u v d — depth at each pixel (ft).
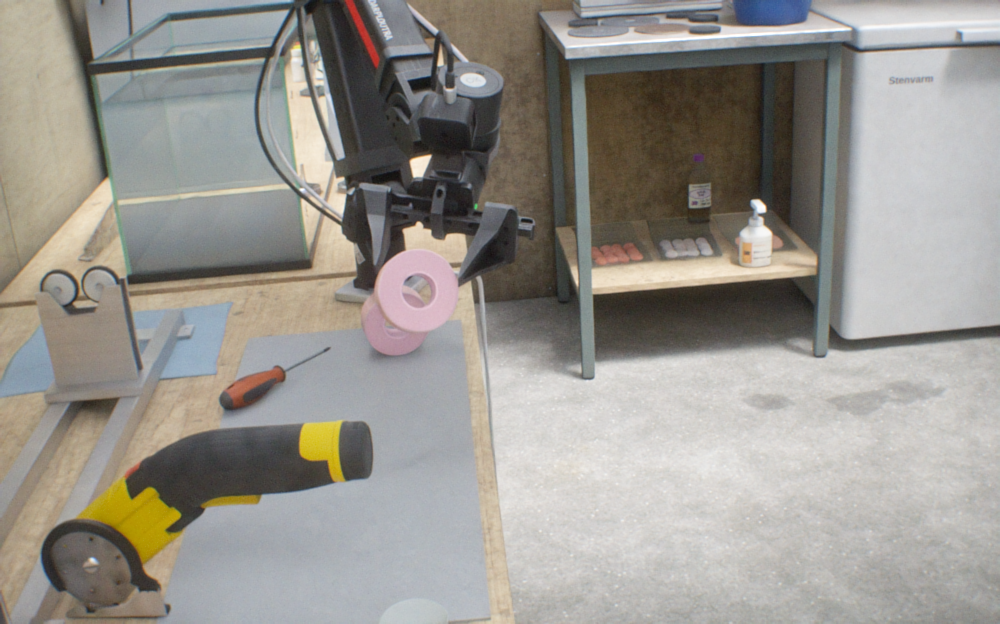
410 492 2.955
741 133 10.622
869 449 8.033
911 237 9.133
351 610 2.502
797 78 10.035
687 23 8.926
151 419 3.449
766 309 10.503
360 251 4.197
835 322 9.609
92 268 3.382
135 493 2.407
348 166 4.071
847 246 9.181
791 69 10.418
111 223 5.421
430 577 2.602
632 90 10.385
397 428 3.288
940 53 8.553
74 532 2.427
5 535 2.845
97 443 3.183
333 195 5.595
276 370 3.560
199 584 2.622
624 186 10.737
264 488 2.379
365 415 3.376
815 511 7.354
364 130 4.025
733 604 6.522
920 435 8.160
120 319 3.416
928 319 9.438
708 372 9.366
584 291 9.065
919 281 9.293
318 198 4.337
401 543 2.738
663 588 6.714
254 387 3.455
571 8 10.054
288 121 4.388
